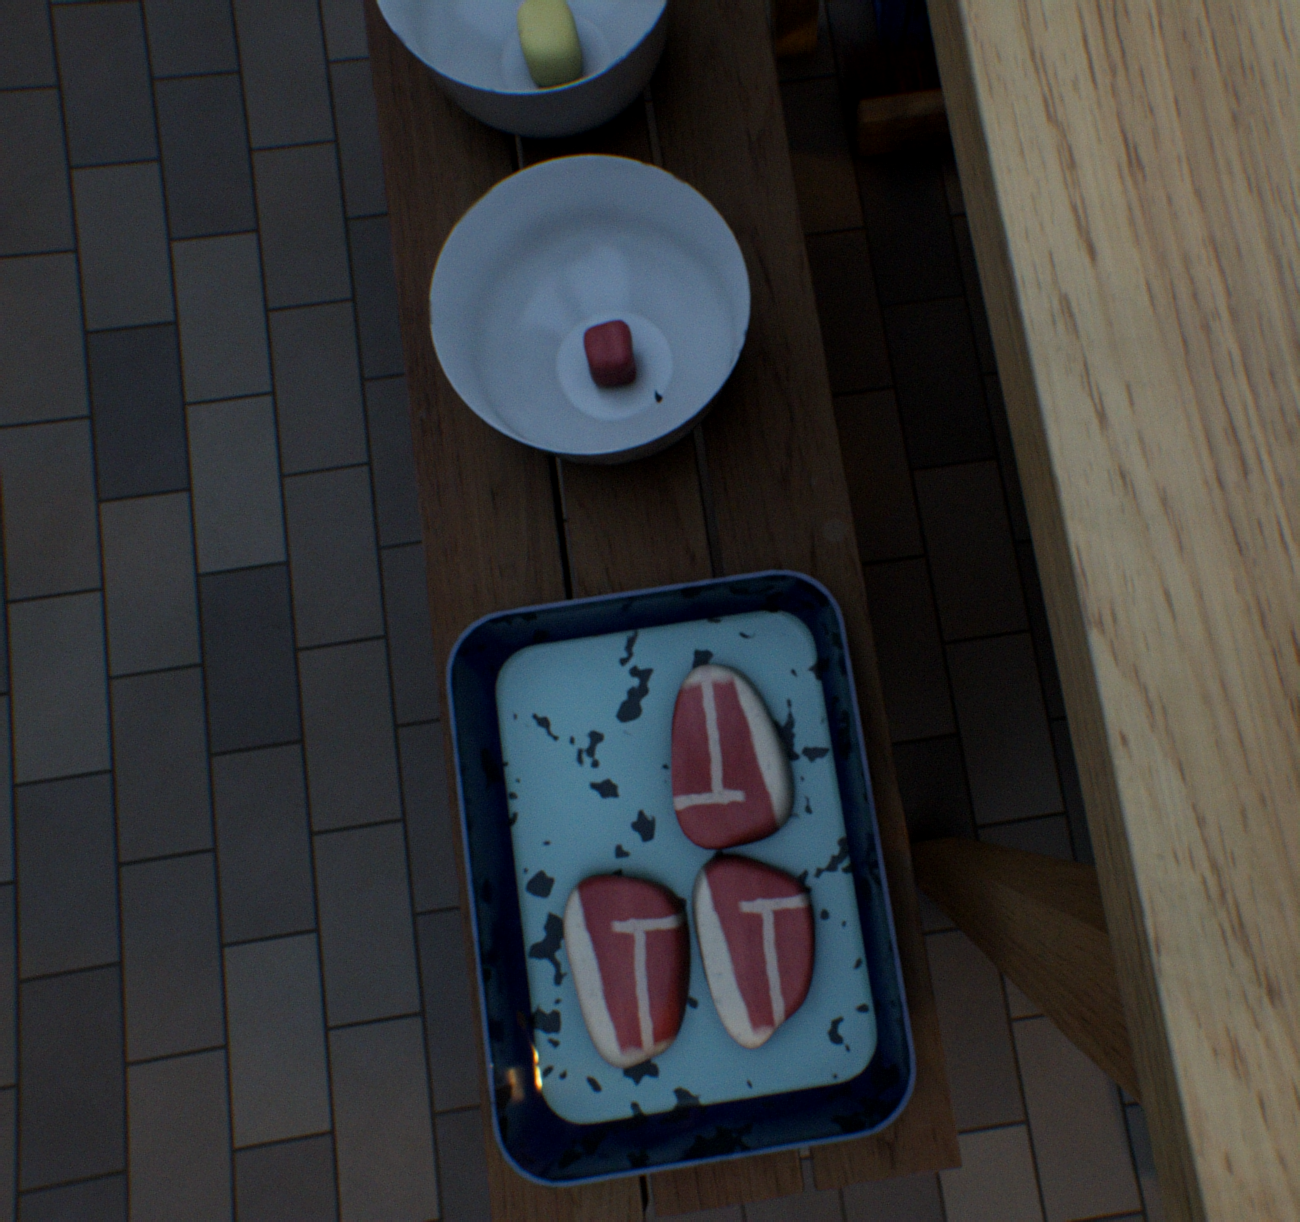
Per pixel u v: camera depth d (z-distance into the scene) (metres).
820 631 0.483
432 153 0.533
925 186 1.030
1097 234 0.248
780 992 0.451
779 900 0.459
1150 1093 0.238
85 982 0.914
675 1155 0.431
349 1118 0.897
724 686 0.473
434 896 0.925
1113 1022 0.367
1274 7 0.257
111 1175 0.891
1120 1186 0.891
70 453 0.985
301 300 1.010
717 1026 0.468
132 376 0.997
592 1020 0.450
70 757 0.943
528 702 0.490
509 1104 0.439
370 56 0.541
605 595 0.458
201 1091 0.900
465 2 0.527
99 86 1.041
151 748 0.944
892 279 1.015
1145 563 0.235
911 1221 0.886
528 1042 0.460
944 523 0.978
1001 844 0.934
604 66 0.537
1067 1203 0.889
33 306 1.007
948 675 0.957
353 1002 0.911
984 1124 0.898
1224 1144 0.217
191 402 0.994
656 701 0.490
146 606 0.964
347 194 1.027
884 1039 0.458
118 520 0.976
